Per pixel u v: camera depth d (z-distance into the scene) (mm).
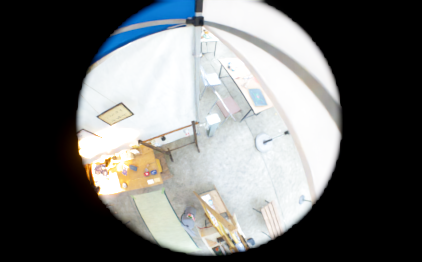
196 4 262
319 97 99
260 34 170
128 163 1163
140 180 1104
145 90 737
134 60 432
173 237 1250
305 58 109
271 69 197
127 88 601
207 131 2047
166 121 1303
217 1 207
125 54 366
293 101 175
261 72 231
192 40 484
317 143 136
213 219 874
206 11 297
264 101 1801
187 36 448
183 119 1418
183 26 380
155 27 323
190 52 563
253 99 1786
